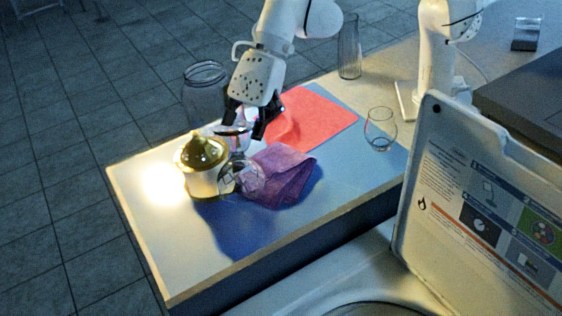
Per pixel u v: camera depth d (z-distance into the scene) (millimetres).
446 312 934
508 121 1051
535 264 725
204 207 1233
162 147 1451
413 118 1379
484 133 741
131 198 1297
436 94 804
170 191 1297
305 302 995
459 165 805
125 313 2113
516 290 773
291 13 934
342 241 1095
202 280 1062
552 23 1691
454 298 914
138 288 2204
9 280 2345
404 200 963
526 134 1022
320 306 984
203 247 1133
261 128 950
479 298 854
